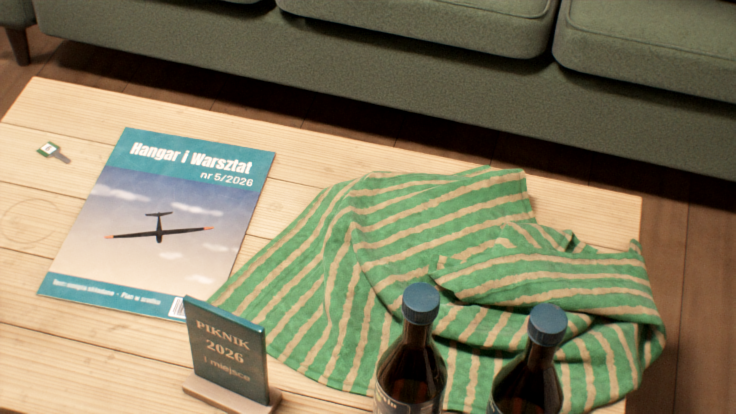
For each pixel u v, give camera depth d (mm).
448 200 1203
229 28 1799
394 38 1727
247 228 1244
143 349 1119
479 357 1122
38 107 1383
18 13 1902
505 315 1148
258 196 1277
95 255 1203
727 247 1817
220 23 1797
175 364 1110
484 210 1206
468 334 1102
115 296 1163
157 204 1262
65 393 1078
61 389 1081
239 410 1055
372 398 1086
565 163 1950
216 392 1069
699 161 1720
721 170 1721
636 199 1301
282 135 1360
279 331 1137
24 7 1898
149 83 2070
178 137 1346
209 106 2028
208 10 1784
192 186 1285
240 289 1175
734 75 1542
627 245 1246
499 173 1225
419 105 1806
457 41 1643
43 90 1407
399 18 1642
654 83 1595
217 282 1181
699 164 1725
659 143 1716
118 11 1844
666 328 1689
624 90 1663
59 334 1129
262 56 1826
